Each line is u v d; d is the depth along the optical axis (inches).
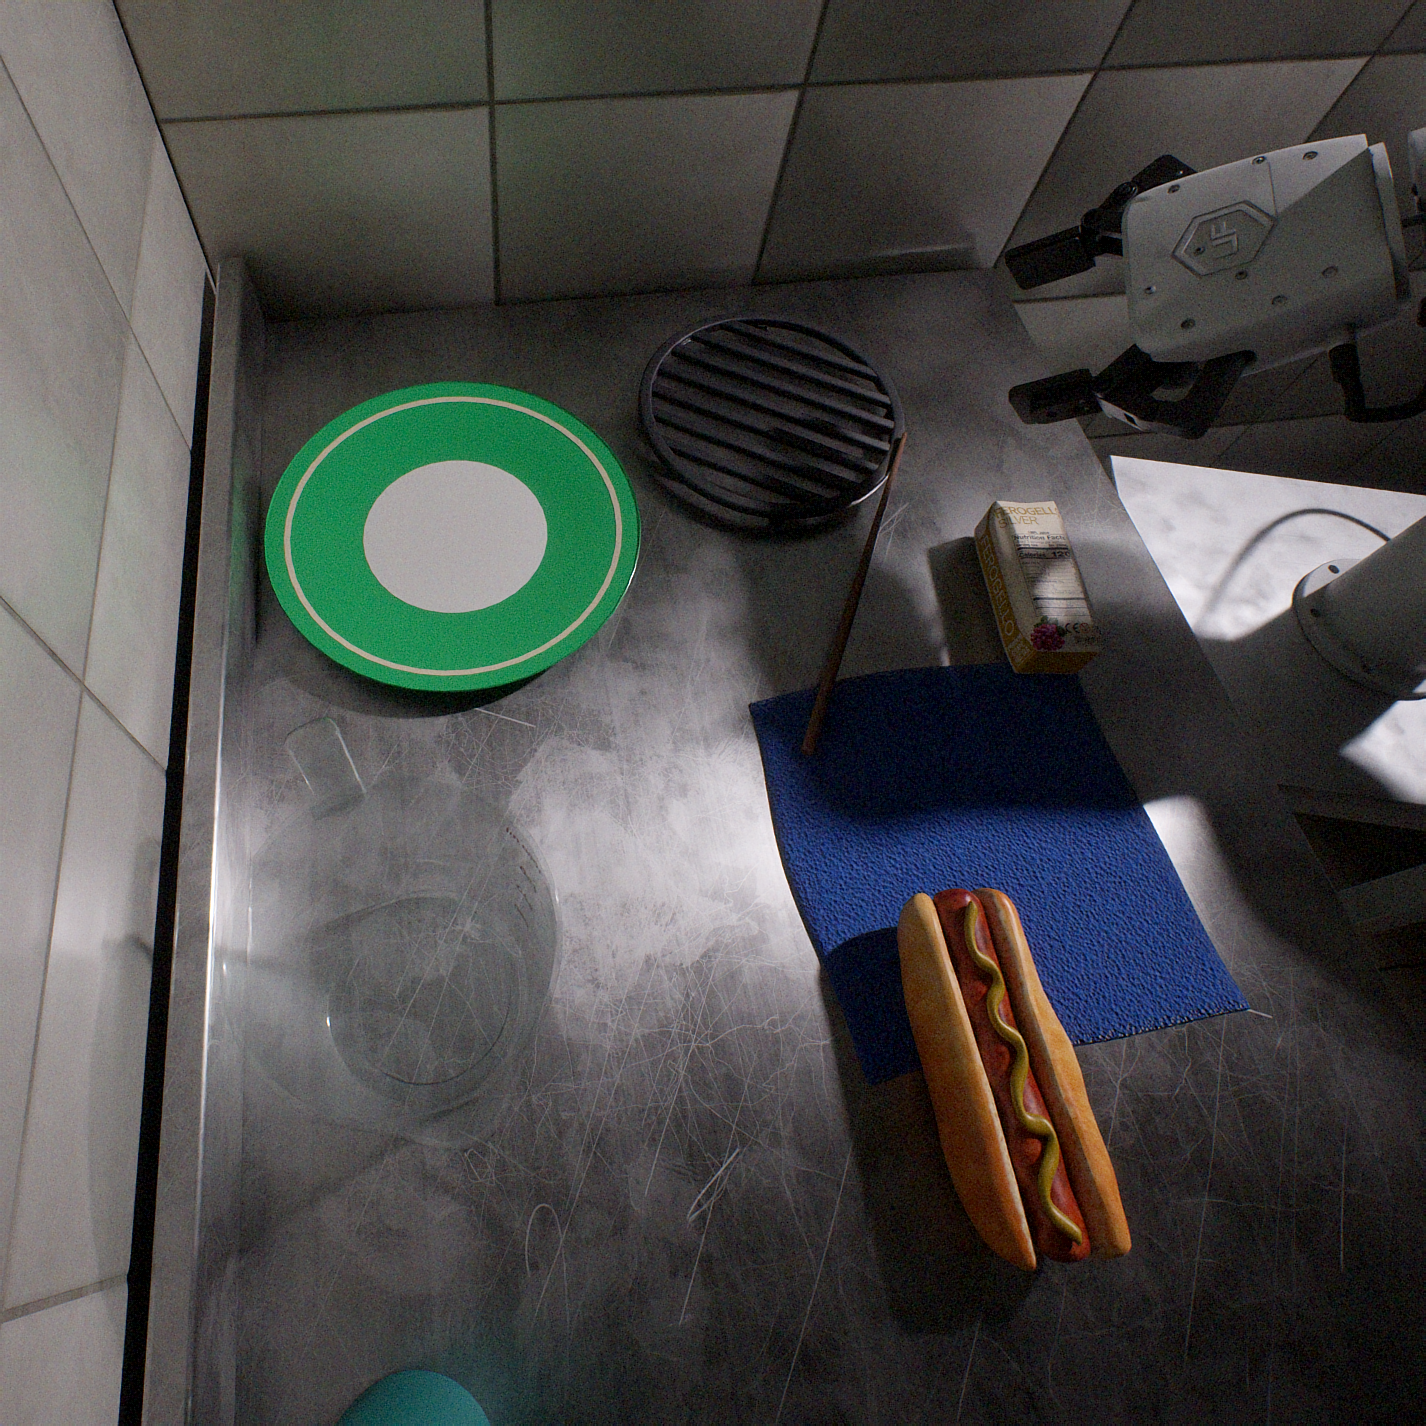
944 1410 14.98
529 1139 16.74
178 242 22.73
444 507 23.52
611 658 21.71
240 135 22.53
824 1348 15.34
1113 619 22.62
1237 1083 17.52
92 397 16.18
